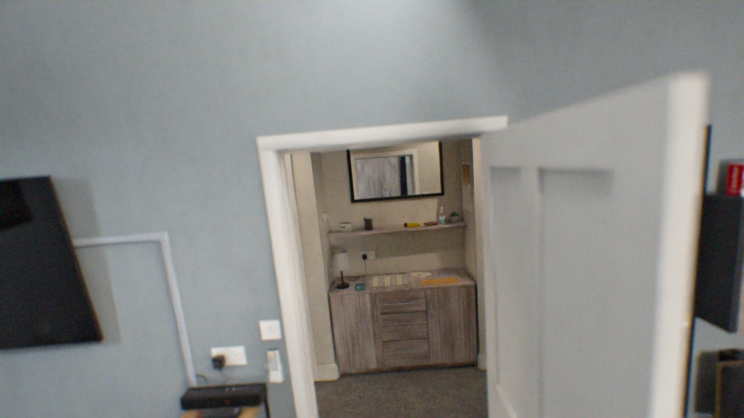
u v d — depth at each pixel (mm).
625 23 1172
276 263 1325
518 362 1062
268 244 1326
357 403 2620
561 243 735
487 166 1177
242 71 1215
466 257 3114
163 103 1237
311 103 1231
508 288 1100
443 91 1218
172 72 1218
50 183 1179
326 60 1205
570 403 752
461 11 1171
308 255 2755
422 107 1229
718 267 1241
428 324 2859
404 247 3197
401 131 1231
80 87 1231
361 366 2935
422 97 1223
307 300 2808
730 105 1215
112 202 1304
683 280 452
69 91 1234
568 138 651
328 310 2837
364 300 2828
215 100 1233
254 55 1205
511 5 1166
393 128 1230
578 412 720
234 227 1316
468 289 2800
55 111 1247
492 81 1210
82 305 1291
